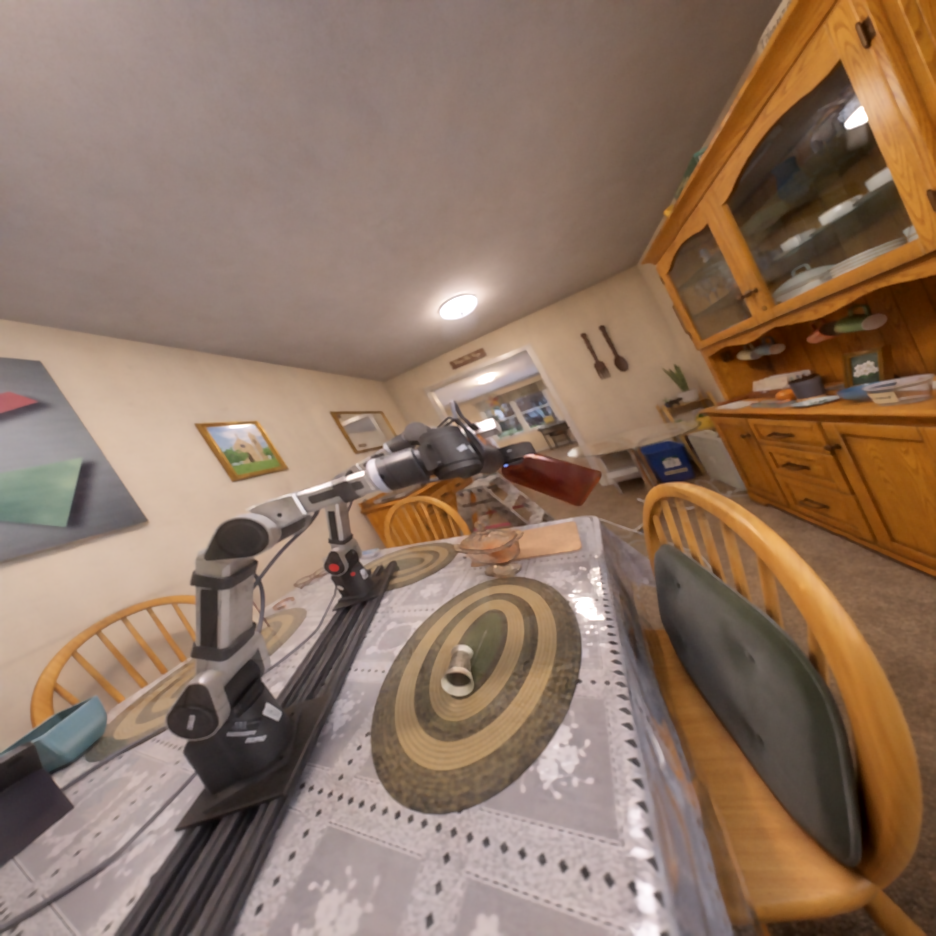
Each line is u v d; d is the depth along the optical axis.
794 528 1.444
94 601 0.994
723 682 0.425
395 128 0.910
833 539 1.288
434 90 0.846
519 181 1.263
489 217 1.417
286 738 0.376
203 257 1.135
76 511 1.031
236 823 0.308
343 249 1.321
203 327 1.536
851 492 1.063
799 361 1.469
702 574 0.452
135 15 0.571
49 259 0.961
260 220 1.062
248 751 0.347
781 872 0.325
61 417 1.107
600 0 0.769
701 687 0.501
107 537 1.087
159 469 1.313
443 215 1.313
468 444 0.347
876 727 0.250
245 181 0.921
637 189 1.566
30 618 0.880
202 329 1.549
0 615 0.843
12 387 1.039
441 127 0.950
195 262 1.145
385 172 1.036
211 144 0.804
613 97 1.034
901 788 0.248
